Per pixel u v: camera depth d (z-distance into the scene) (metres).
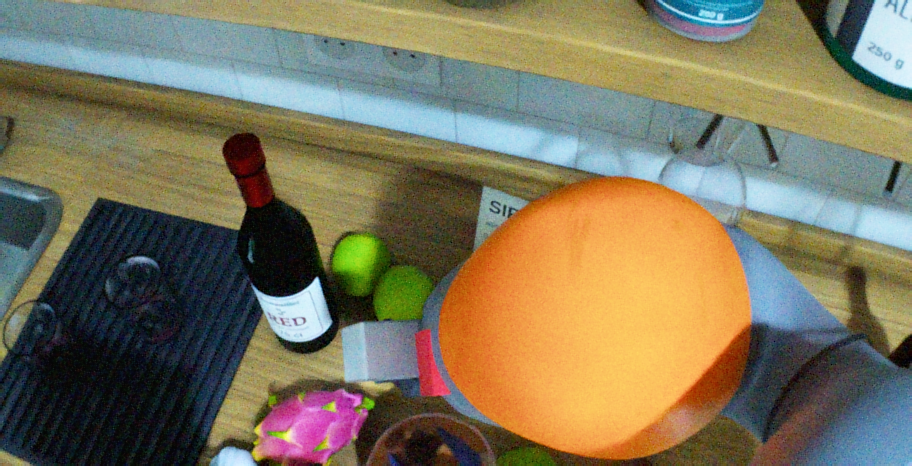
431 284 0.823
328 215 0.946
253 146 0.611
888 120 0.368
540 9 0.420
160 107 1.053
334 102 0.954
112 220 0.945
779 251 0.886
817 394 0.251
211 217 0.953
